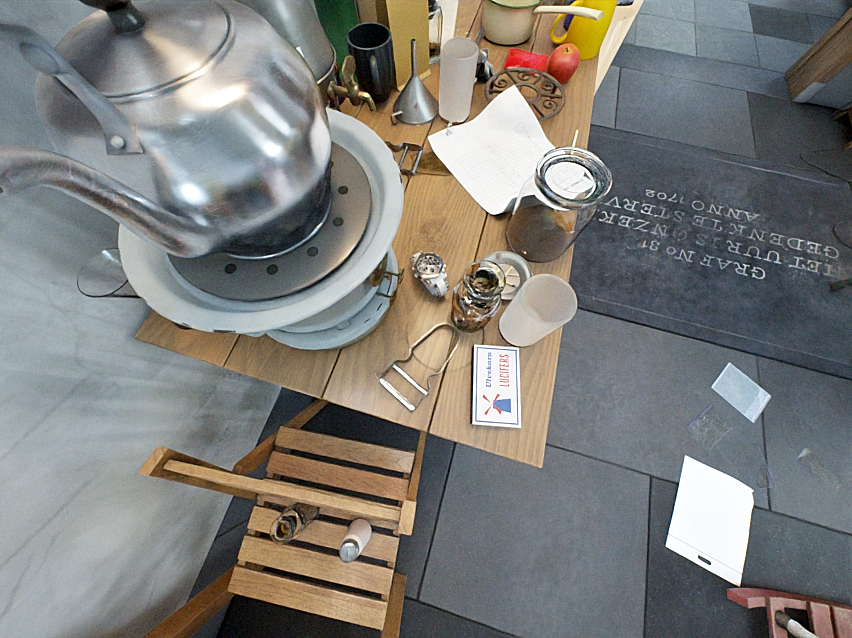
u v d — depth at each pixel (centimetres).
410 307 44.7
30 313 33.1
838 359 126.0
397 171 27.1
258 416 84.8
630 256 143.9
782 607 88.8
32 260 32.1
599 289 137.8
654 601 97.9
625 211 153.2
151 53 13.7
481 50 63.0
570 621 96.3
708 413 118.7
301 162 18.0
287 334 36.9
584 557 102.4
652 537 104.2
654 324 131.8
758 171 162.7
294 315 22.4
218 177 15.3
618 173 162.1
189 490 65.5
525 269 45.3
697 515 105.9
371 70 50.1
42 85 14.3
